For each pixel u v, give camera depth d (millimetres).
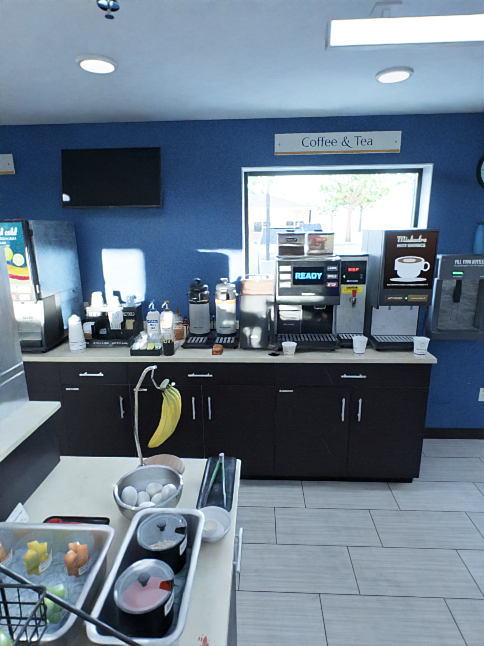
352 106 2415
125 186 2716
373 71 1866
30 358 2421
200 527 898
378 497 2502
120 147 2745
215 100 2266
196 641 748
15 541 913
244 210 2954
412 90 2139
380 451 2488
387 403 2404
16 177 2831
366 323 2622
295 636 1663
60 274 2637
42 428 1221
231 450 2540
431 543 2137
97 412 2519
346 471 2541
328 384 2392
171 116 2582
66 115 2528
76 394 2495
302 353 2419
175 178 2779
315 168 2777
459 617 1734
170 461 1291
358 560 2035
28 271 2327
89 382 2469
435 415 3132
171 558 830
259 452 2533
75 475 1255
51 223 2523
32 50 1599
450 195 2716
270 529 2250
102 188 2725
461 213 2742
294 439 2497
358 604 1799
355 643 1632
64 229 2691
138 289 2994
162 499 1069
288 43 1567
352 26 1303
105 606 726
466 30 1293
